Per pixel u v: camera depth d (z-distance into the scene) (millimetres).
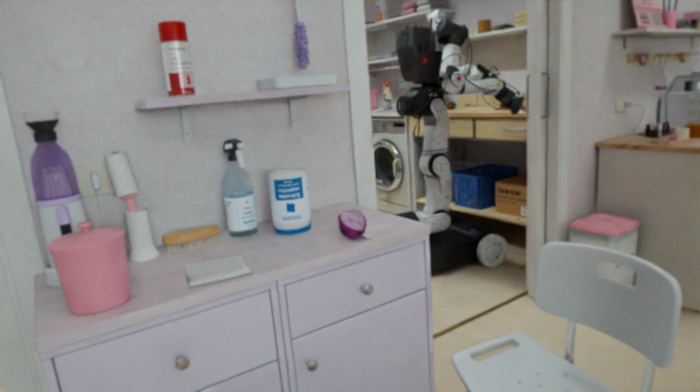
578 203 2386
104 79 1133
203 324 949
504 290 2535
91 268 844
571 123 2250
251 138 1366
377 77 4907
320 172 1511
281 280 1033
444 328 2195
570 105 2224
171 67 1110
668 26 2479
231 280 978
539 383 1189
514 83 3550
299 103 1435
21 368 1172
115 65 1142
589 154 2379
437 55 2631
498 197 3275
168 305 897
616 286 1168
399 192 4044
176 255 1165
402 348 1274
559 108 2166
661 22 2463
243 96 1179
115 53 1138
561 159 2225
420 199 3843
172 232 1279
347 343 1165
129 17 1143
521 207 3129
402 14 4416
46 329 816
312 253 1104
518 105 2617
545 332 2087
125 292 906
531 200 2303
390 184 4059
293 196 1239
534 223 2314
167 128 1232
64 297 953
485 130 3097
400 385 1291
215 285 958
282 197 1238
